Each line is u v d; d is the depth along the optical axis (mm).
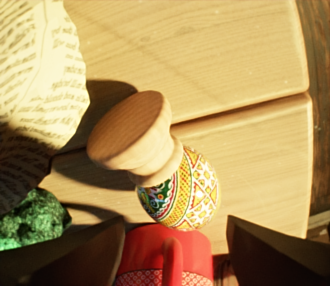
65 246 74
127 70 139
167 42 129
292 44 124
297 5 802
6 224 163
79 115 123
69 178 196
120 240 112
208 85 143
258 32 122
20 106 90
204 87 144
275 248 68
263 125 158
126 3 116
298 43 123
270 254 71
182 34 126
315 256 56
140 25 124
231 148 171
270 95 144
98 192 204
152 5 117
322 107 1076
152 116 120
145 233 220
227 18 119
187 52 132
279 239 76
